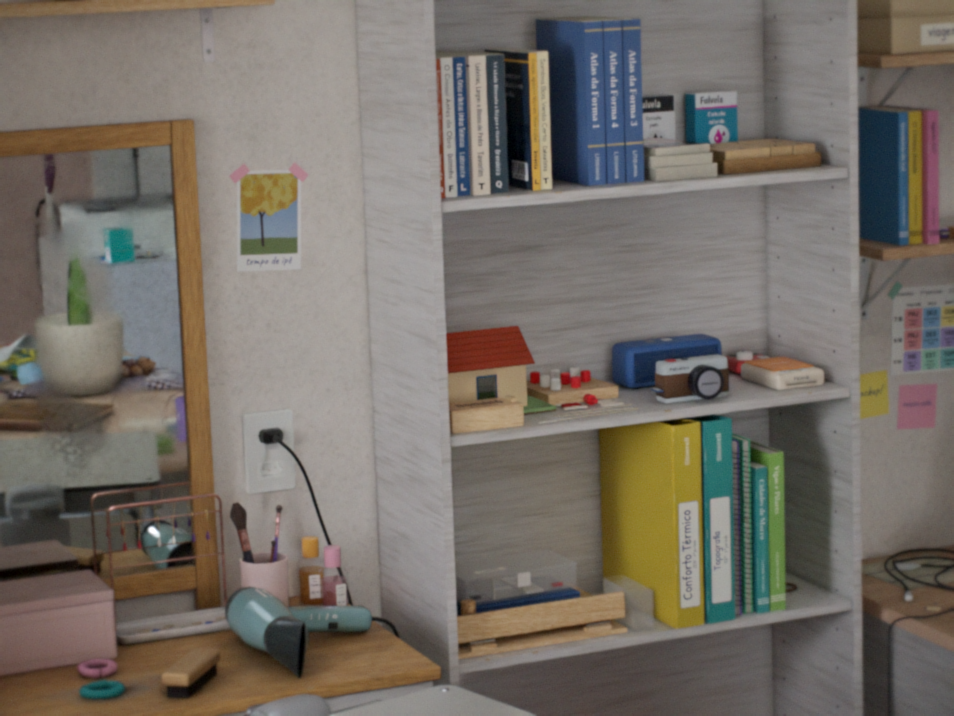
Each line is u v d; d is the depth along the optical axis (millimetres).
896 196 3897
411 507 3684
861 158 3980
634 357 3839
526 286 3851
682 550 3736
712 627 3778
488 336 3726
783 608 3835
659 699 4057
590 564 3969
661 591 3785
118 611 3689
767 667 4130
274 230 3695
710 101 3880
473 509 3872
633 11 3854
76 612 3466
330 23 3683
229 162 3653
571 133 3660
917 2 3862
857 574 3863
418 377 3603
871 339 4139
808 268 3892
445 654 3616
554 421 3633
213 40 3612
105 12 3437
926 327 4178
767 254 4007
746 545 3802
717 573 3766
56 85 3535
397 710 3053
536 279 3856
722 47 3924
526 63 3564
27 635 3443
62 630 3462
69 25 3529
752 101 3960
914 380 4185
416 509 3666
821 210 3837
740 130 3959
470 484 3864
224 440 3714
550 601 3755
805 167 3770
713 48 3918
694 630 3766
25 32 3506
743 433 4045
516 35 3782
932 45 3890
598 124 3616
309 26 3671
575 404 3728
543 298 3866
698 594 3758
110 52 3558
